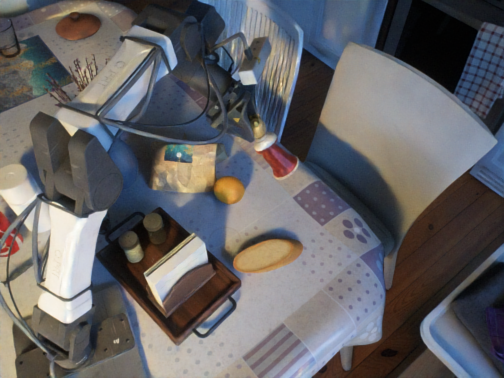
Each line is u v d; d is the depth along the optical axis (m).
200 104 1.174
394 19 1.867
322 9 2.206
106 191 0.573
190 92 1.203
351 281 0.854
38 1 2.544
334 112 1.268
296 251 0.893
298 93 2.319
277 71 1.333
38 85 1.216
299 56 1.208
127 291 0.837
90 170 0.525
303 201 0.983
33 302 0.837
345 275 0.862
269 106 1.438
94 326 0.790
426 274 1.690
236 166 1.046
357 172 1.295
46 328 0.662
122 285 0.837
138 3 2.834
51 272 0.625
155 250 0.899
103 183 0.560
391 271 1.453
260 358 0.773
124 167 0.938
